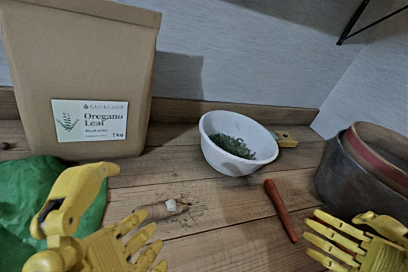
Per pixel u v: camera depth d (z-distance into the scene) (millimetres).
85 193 129
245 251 429
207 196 513
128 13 378
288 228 486
